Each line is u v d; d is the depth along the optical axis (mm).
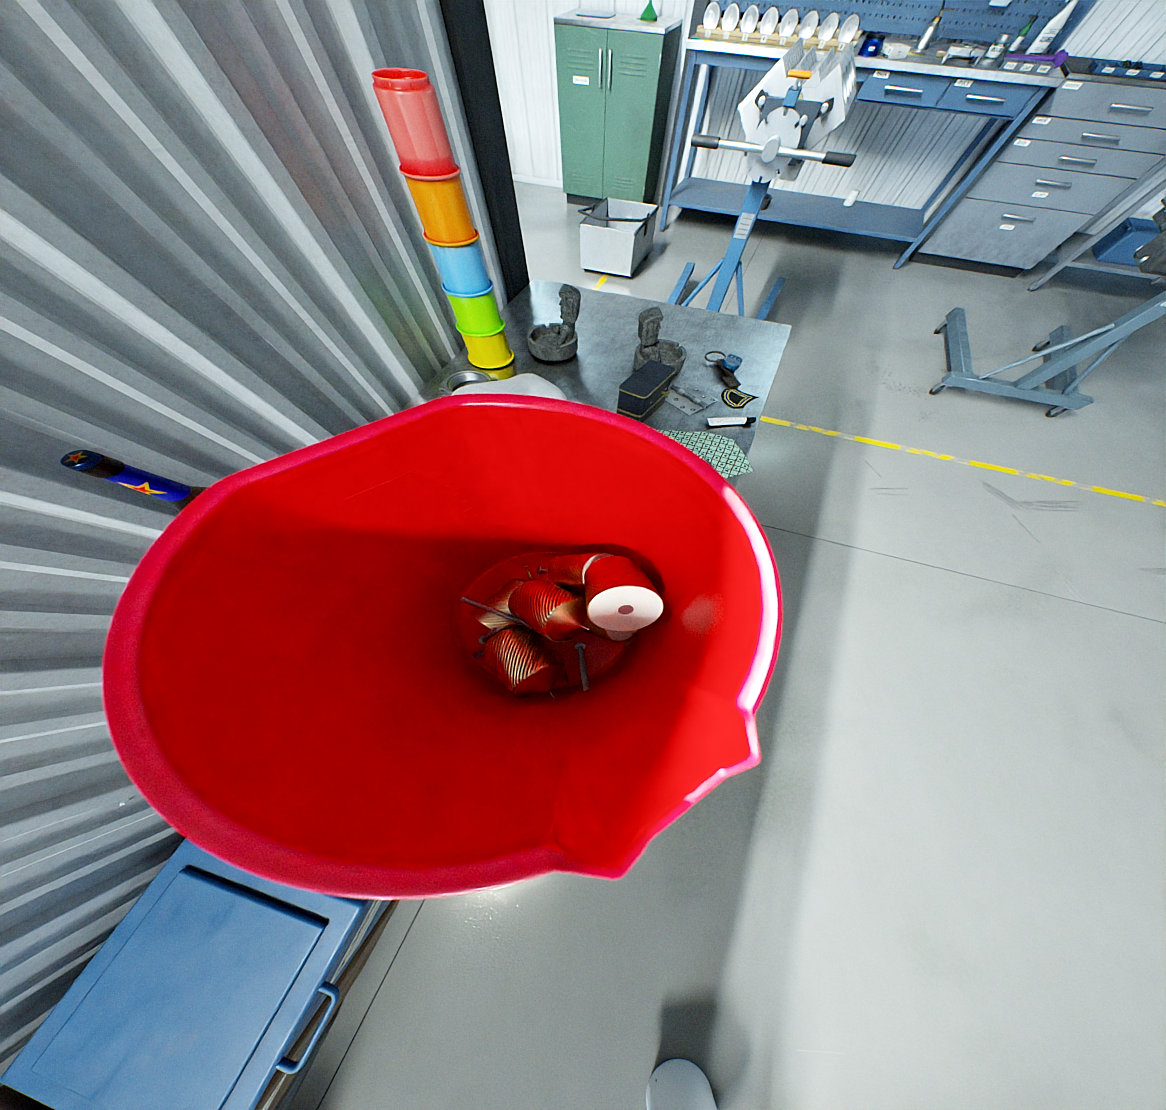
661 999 884
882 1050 854
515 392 528
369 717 196
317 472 177
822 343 2098
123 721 115
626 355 665
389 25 375
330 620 225
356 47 354
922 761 1131
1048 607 1377
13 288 248
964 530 1528
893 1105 817
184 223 307
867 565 1442
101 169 257
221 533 161
